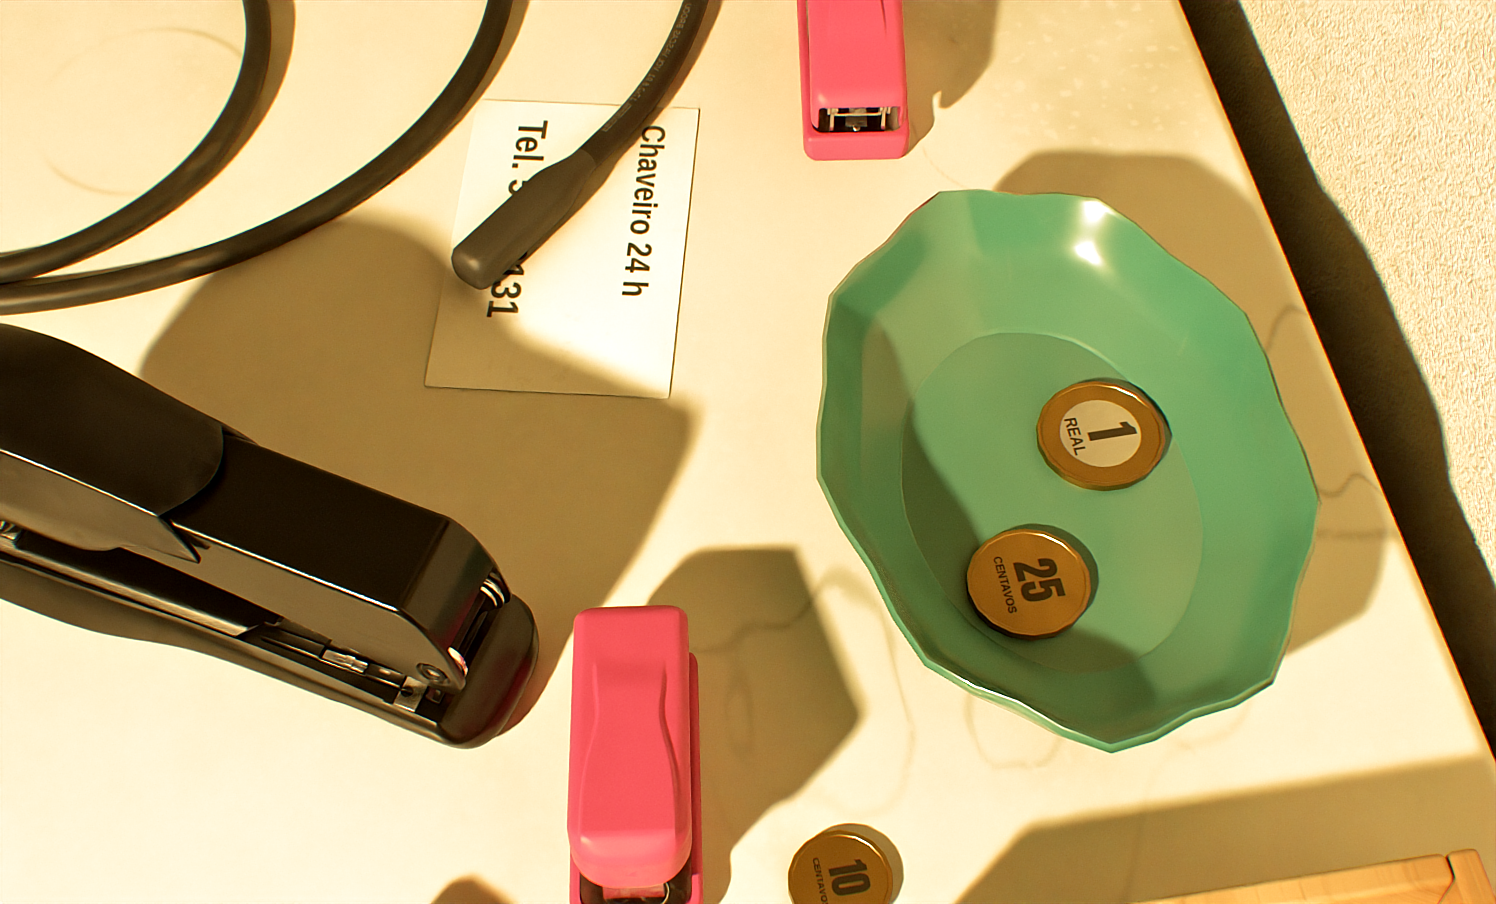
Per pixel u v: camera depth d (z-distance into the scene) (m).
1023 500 0.444
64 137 0.511
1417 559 0.498
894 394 0.456
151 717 0.424
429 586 0.390
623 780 0.379
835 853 0.404
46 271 0.485
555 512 0.450
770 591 0.438
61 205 0.499
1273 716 0.421
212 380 0.470
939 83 0.518
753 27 0.529
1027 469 0.448
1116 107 0.512
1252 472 0.437
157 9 0.535
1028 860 0.404
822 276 0.484
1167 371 0.457
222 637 0.419
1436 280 0.464
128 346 0.476
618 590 0.439
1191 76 0.518
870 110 0.496
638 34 0.528
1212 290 0.450
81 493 0.393
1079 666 0.422
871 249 0.489
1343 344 0.523
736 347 0.473
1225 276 0.483
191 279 0.484
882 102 0.486
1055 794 0.412
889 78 0.486
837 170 0.502
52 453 0.391
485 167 0.504
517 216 0.481
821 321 0.477
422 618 0.387
